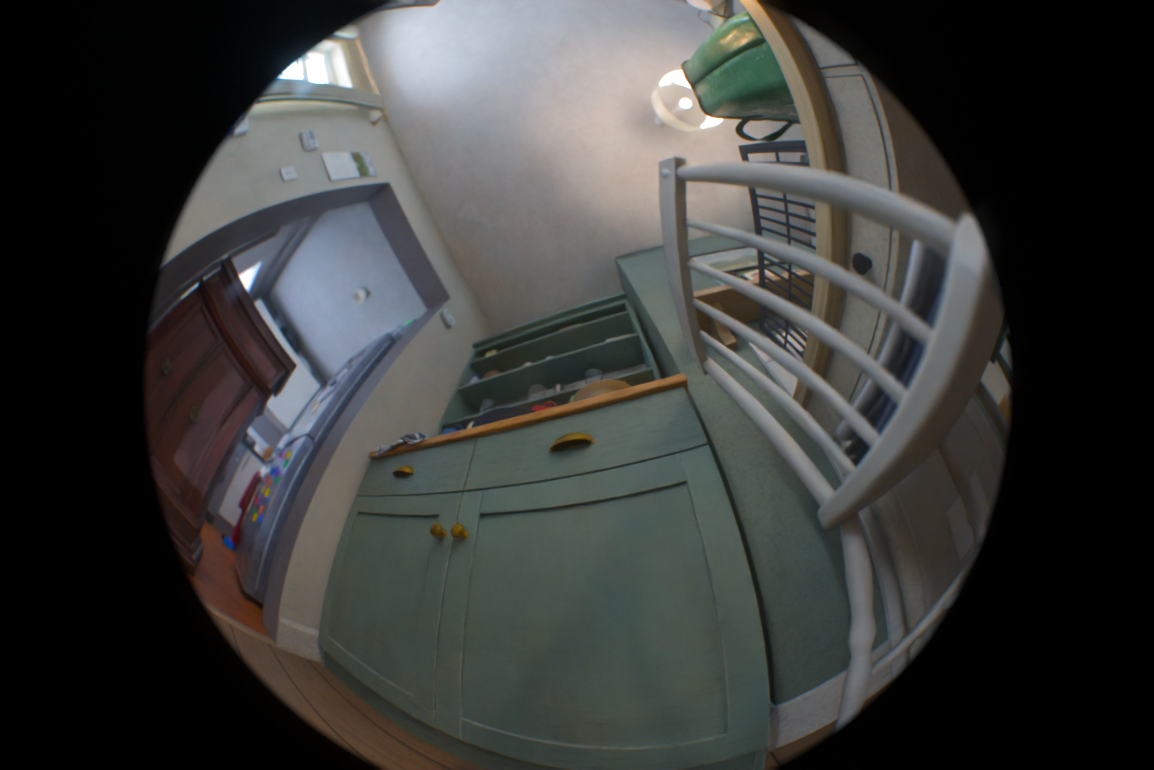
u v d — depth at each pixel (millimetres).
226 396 351
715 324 777
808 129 143
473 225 1652
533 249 1815
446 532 487
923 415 69
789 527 356
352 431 775
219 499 534
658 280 1308
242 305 420
